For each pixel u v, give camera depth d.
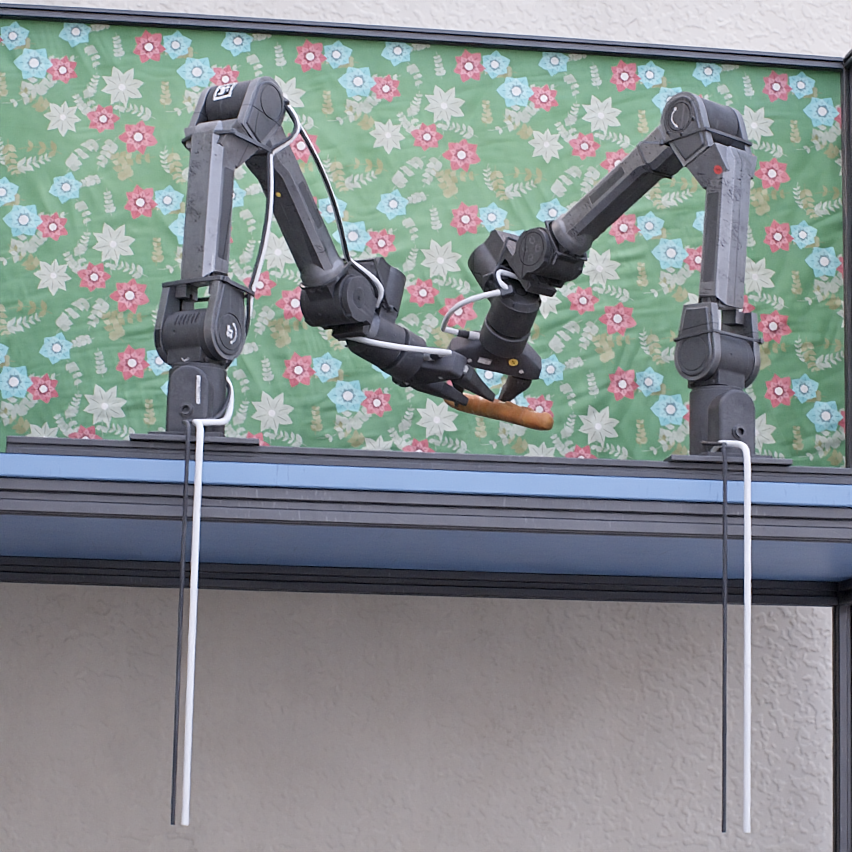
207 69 3.311
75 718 3.178
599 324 3.334
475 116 3.362
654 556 2.931
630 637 3.353
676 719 3.344
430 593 3.176
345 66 3.345
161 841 3.170
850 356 3.365
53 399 3.188
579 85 3.397
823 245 3.411
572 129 3.382
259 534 2.741
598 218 2.585
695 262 3.374
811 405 3.362
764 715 3.371
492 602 3.323
